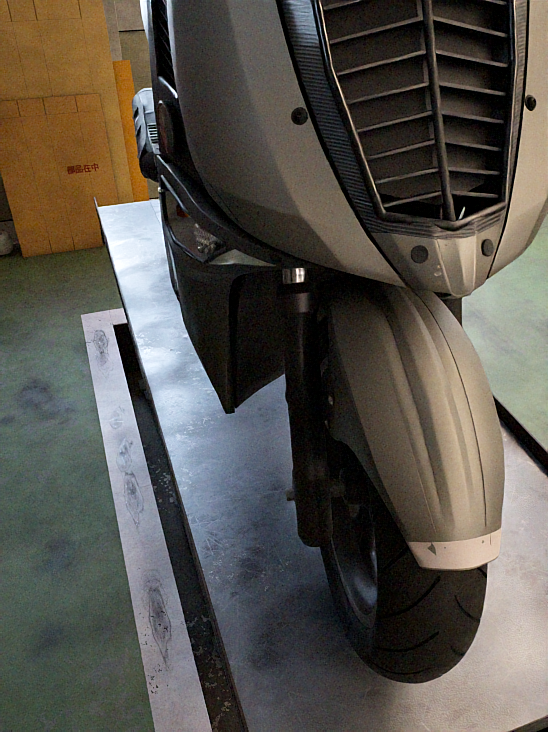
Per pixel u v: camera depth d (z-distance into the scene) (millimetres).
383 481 526
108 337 2204
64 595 1409
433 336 576
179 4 545
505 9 527
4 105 2383
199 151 560
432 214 677
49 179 2554
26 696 1234
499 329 2261
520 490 1062
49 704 1222
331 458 918
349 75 512
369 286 647
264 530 993
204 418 1199
